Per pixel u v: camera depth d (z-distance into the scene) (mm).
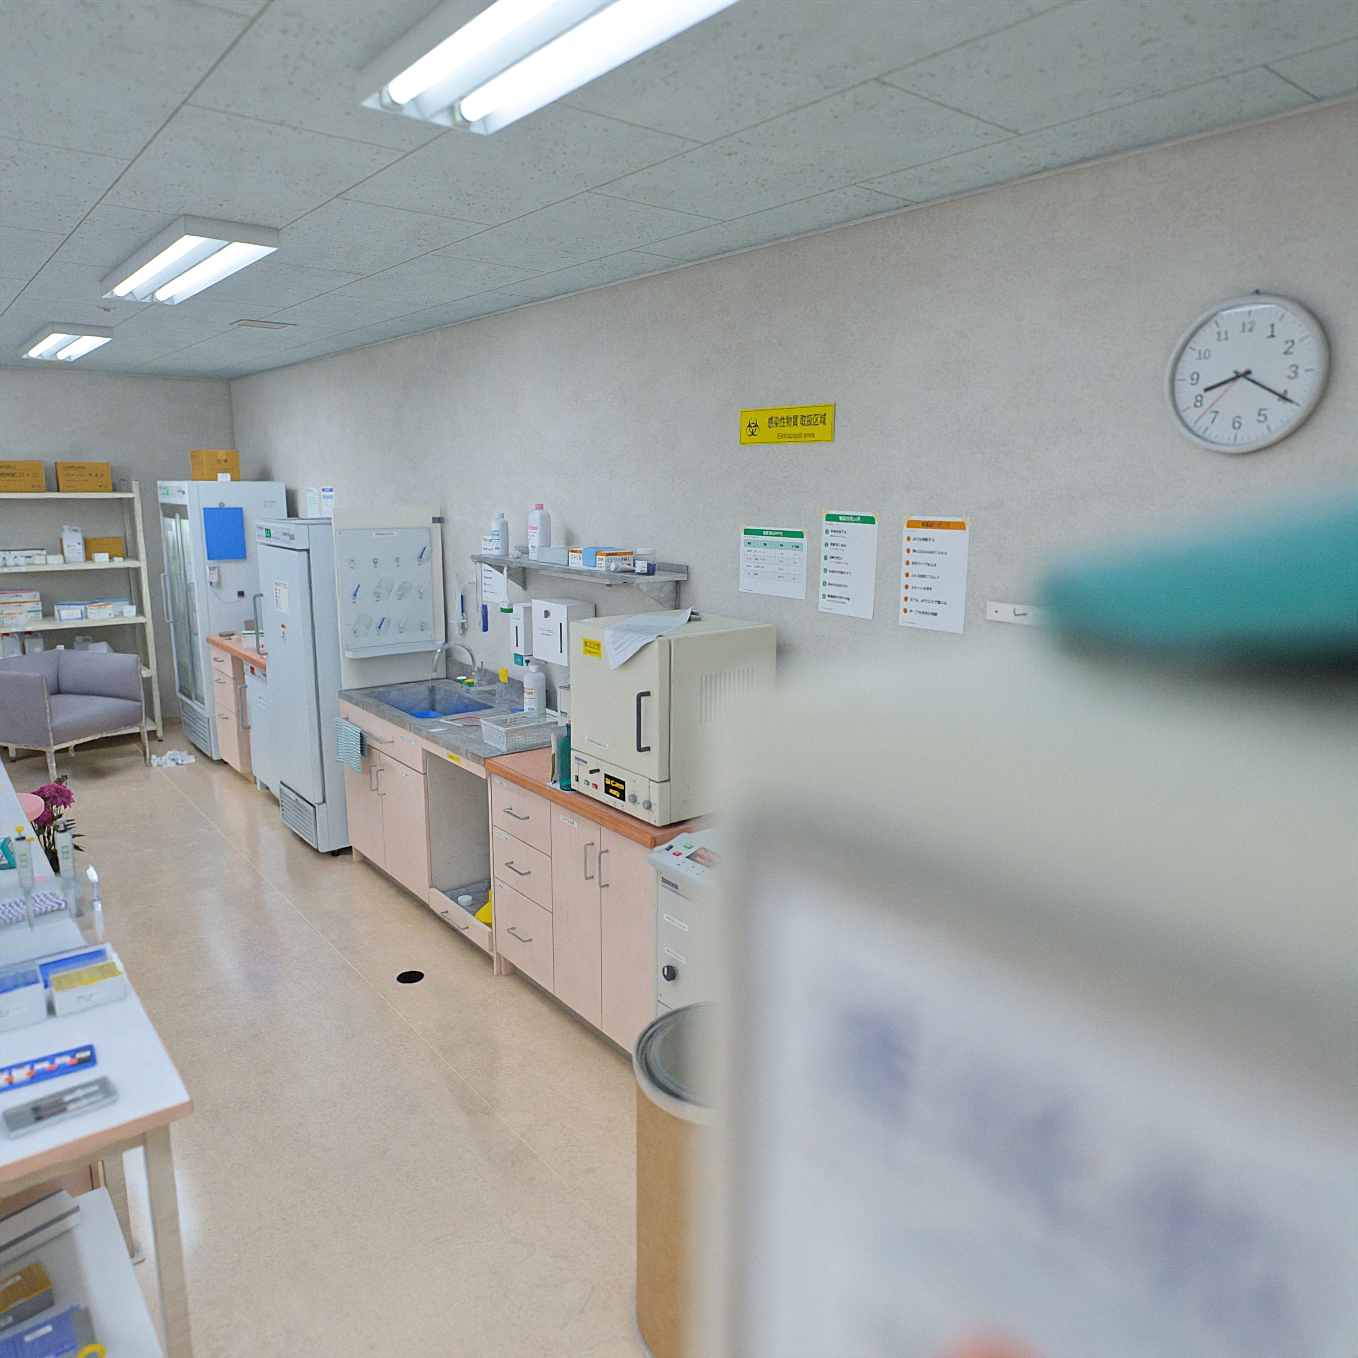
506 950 3656
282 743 5052
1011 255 2349
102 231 2880
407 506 5162
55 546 6822
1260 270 1942
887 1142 224
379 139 2076
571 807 3125
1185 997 163
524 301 3977
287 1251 2409
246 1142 2801
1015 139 2047
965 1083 205
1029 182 2292
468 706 4575
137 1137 1717
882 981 220
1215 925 175
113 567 7060
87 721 5946
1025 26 1538
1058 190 2241
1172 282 2072
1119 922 189
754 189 2414
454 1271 2352
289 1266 2363
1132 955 175
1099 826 190
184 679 6911
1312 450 1908
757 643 2959
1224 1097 163
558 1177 2670
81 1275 2056
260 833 5217
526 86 1665
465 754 3675
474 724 4064
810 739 248
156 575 7240
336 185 2407
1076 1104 185
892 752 228
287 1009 3500
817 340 2849
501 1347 2147
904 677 266
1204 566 241
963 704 235
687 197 2487
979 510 2497
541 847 3358
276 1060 3195
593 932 3158
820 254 2803
